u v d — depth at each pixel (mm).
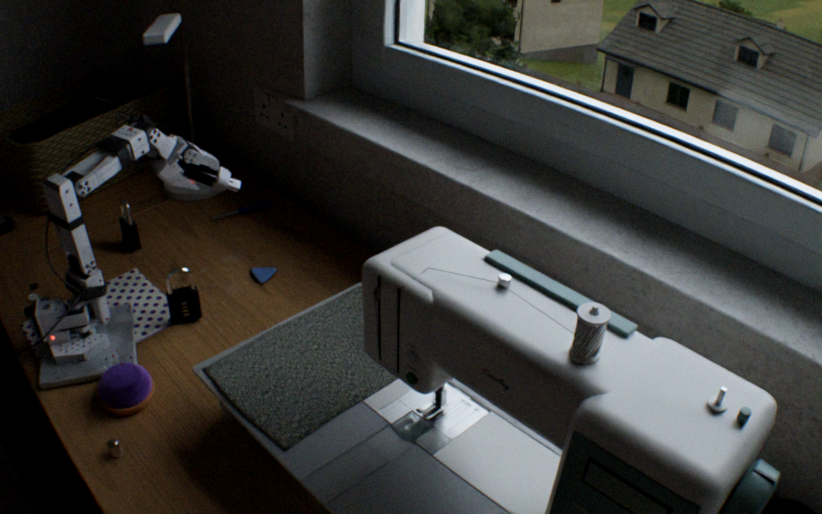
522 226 910
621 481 461
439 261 633
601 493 482
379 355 663
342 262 1138
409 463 680
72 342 876
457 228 1051
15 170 1192
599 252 831
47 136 1248
